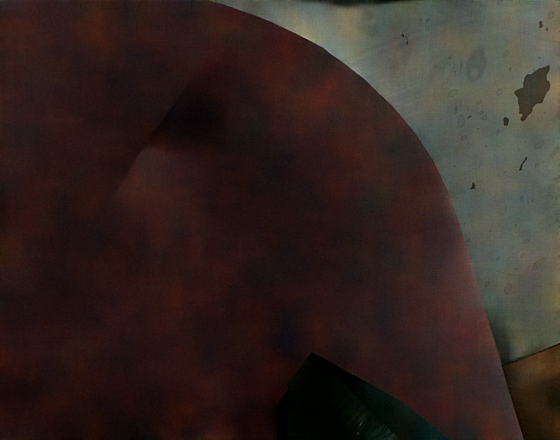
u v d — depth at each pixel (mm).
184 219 86
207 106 102
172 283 79
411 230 107
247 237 87
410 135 128
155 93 102
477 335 105
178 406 69
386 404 65
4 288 74
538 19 424
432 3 396
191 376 72
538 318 519
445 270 108
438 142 431
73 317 73
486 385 99
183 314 77
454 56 413
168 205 87
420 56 405
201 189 90
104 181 87
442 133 430
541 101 447
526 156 459
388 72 402
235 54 114
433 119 424
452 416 87
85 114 96
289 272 86
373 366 83
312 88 116
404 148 122
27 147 90
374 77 400
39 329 71
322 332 82
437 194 124
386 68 401
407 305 94
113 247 81
